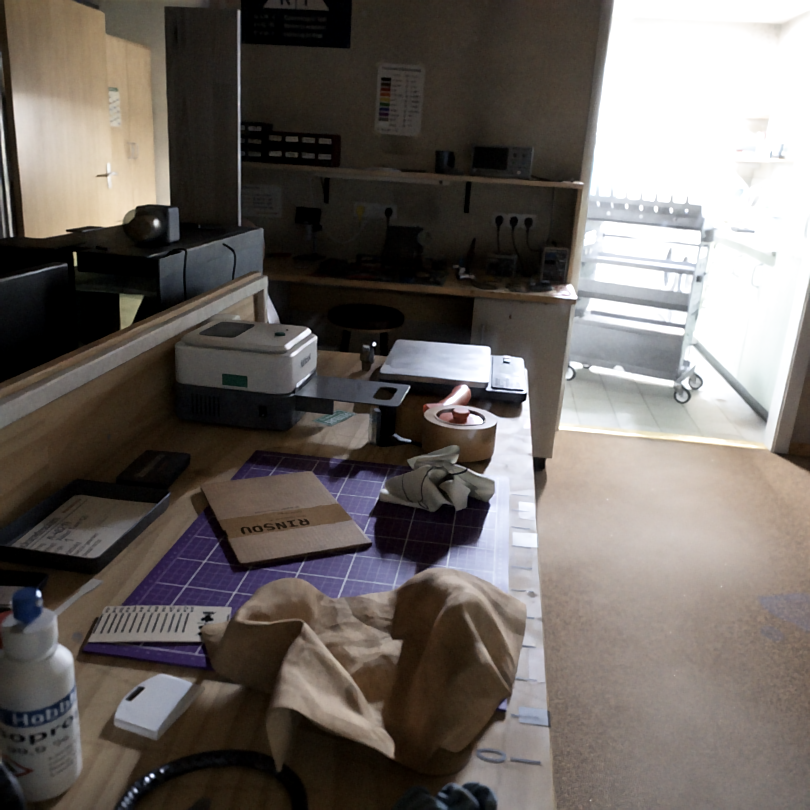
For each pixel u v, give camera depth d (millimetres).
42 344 1236
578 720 1876
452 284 3202
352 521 915
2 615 665
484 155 3352
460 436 1108
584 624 2266
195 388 1194
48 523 869
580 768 1729
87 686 629
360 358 1530
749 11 5855
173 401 1269
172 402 1265
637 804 1641
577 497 3115
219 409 1197
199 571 798
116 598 749
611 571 2568
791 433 3703
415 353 1548
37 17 3999
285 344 1177
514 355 3181
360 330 3320
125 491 941
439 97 3480
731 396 4630
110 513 900
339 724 539
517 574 837
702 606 2396
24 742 500
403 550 865
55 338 1270
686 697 1981
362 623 725
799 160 3933
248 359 1165
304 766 562
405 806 515
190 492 982
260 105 3595
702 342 5456
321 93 3543
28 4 3912
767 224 5137
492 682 574
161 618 714
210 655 667
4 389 825
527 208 3572
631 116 6606
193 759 548
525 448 1199
